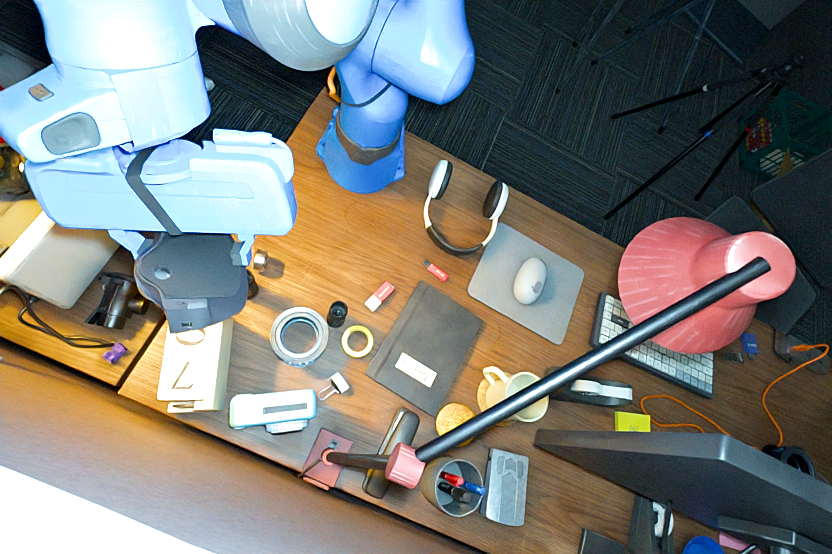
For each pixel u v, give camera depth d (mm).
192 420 698
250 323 767
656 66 2467
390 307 844
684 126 2372
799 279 1576
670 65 2504
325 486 707
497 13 2253
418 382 801
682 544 854
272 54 284
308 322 766
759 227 1597
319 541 393
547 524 796
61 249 699
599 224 2002
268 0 253
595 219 2005
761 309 1469
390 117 717
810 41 3000
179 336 643
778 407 1021
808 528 455
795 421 1021
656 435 439
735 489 431
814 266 1562
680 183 2227
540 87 2172
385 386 783
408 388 793
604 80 2314
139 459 401
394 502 740
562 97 2191
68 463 301
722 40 1903
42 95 277
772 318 1470
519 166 1982
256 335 763
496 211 913
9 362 635
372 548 463
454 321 857
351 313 820
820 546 491
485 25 2203
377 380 783
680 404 951
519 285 907
